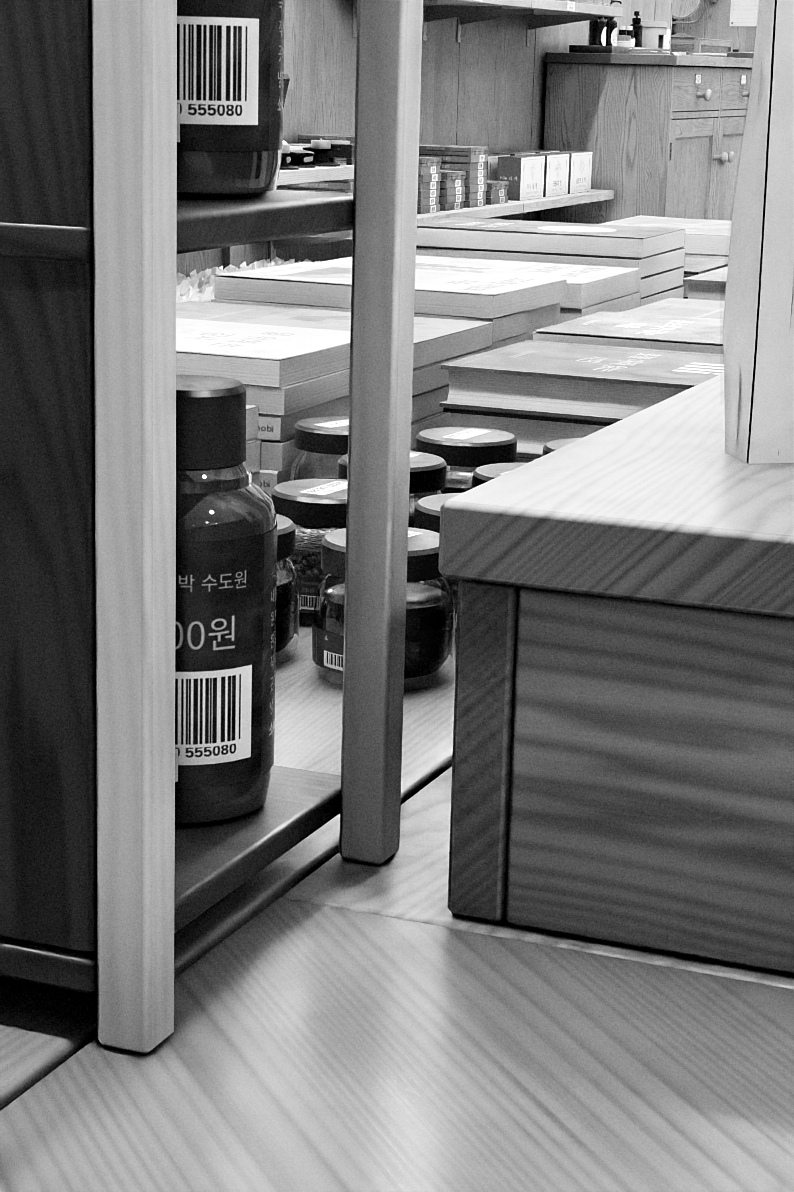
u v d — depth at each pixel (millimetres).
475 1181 450
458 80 5869
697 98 6606
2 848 506
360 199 585
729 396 637
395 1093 488
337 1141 465
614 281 1526
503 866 580
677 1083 496
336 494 885
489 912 583
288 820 598
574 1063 505
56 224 467
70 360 473
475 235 1647
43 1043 508
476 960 561
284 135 4934
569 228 1688
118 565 477
